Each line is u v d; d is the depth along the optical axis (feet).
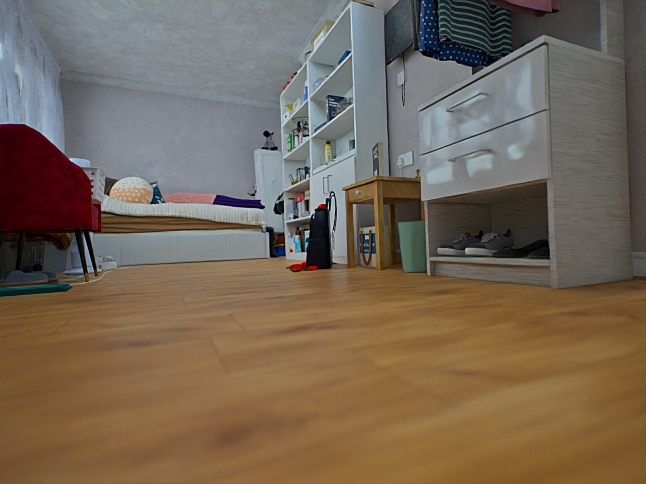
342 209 8.302
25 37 9.676
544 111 3.442
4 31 9.437
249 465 0.850
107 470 0.857
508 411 1.070
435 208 5.129
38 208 5.683
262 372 1.458
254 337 2.013
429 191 4.931
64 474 0.851
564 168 3.519
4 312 3.236
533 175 3.555
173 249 11.957
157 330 2.279
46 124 11.508
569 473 0.790
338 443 0.928
